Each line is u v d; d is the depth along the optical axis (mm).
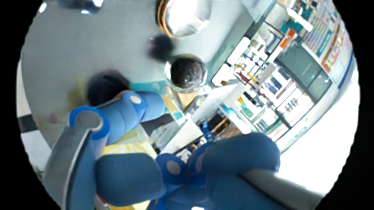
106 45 160
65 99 161
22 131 539
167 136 727
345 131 1665
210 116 7784
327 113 3745
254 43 2817
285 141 5525
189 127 2346
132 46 192
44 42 82
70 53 125
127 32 168
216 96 5183
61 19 85
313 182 1832
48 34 81
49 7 57
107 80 205
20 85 433
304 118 4843
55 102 147
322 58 3844
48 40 86
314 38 3883
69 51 122
